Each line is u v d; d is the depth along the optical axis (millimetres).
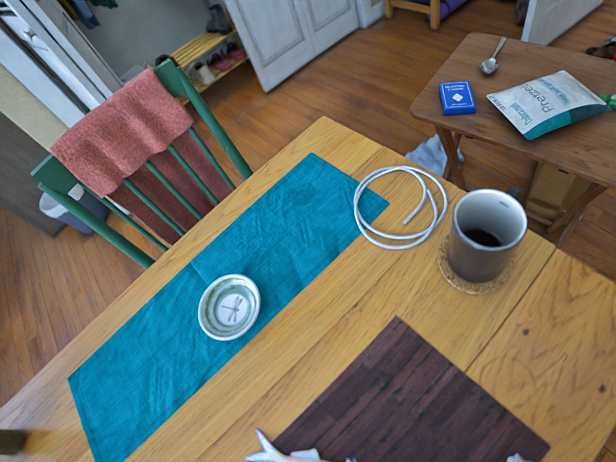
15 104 1147
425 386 358
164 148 738
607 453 772
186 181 898
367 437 345
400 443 333
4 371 1425
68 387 466
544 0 1368
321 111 1795
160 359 454
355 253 469
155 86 657
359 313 423
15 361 1439
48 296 1608
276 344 428
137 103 656
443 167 1352
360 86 1834
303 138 618
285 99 1938
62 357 498
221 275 503
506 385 336
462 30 1914
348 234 486
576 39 1642
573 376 321
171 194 887
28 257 1827
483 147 1410
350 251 472
